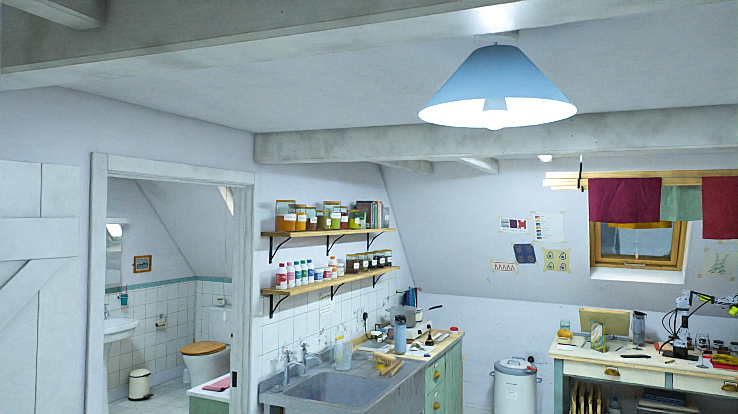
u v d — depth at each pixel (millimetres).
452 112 1279
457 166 4019
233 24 815
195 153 2376
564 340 4106
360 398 3094
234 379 2770
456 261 4673
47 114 1761
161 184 5333
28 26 1005
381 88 1739
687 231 3842
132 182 5392
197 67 968
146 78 1665
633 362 3646
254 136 2760
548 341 4628
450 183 4144
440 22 723
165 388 5602
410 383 3161
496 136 2255
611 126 2076
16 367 1535
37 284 1563
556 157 3674
